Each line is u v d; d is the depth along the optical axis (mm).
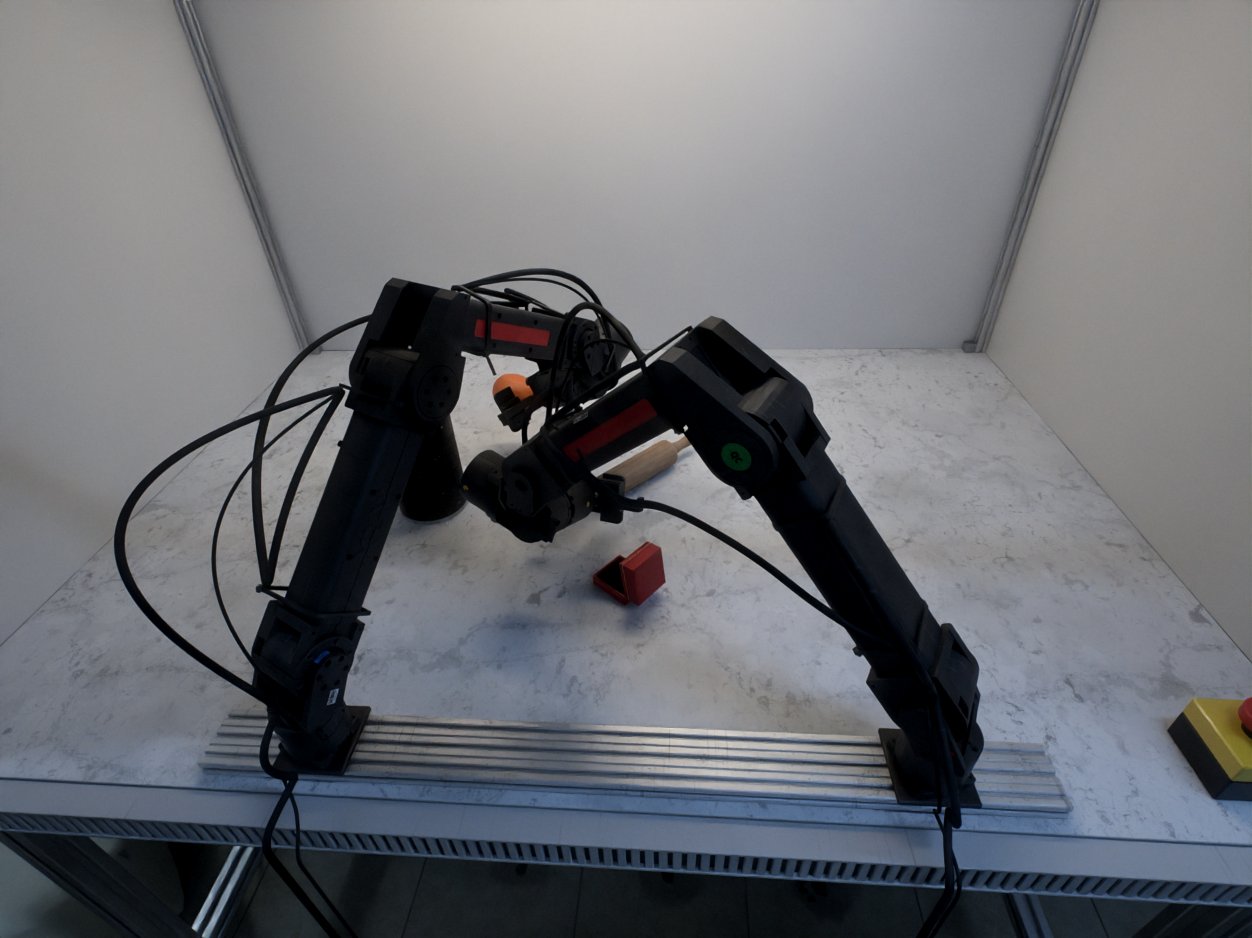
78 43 859
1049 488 929
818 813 576
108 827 618
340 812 596
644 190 1156
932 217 1149
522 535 695
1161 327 814
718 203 1160
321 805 602
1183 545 776
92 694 707
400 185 1181
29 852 779
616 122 1095
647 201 1167
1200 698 595
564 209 1185
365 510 559
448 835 576
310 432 1129
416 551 873
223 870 1134
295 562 864
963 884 559
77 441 864
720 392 449
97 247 891
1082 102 977
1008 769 582
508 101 1087
